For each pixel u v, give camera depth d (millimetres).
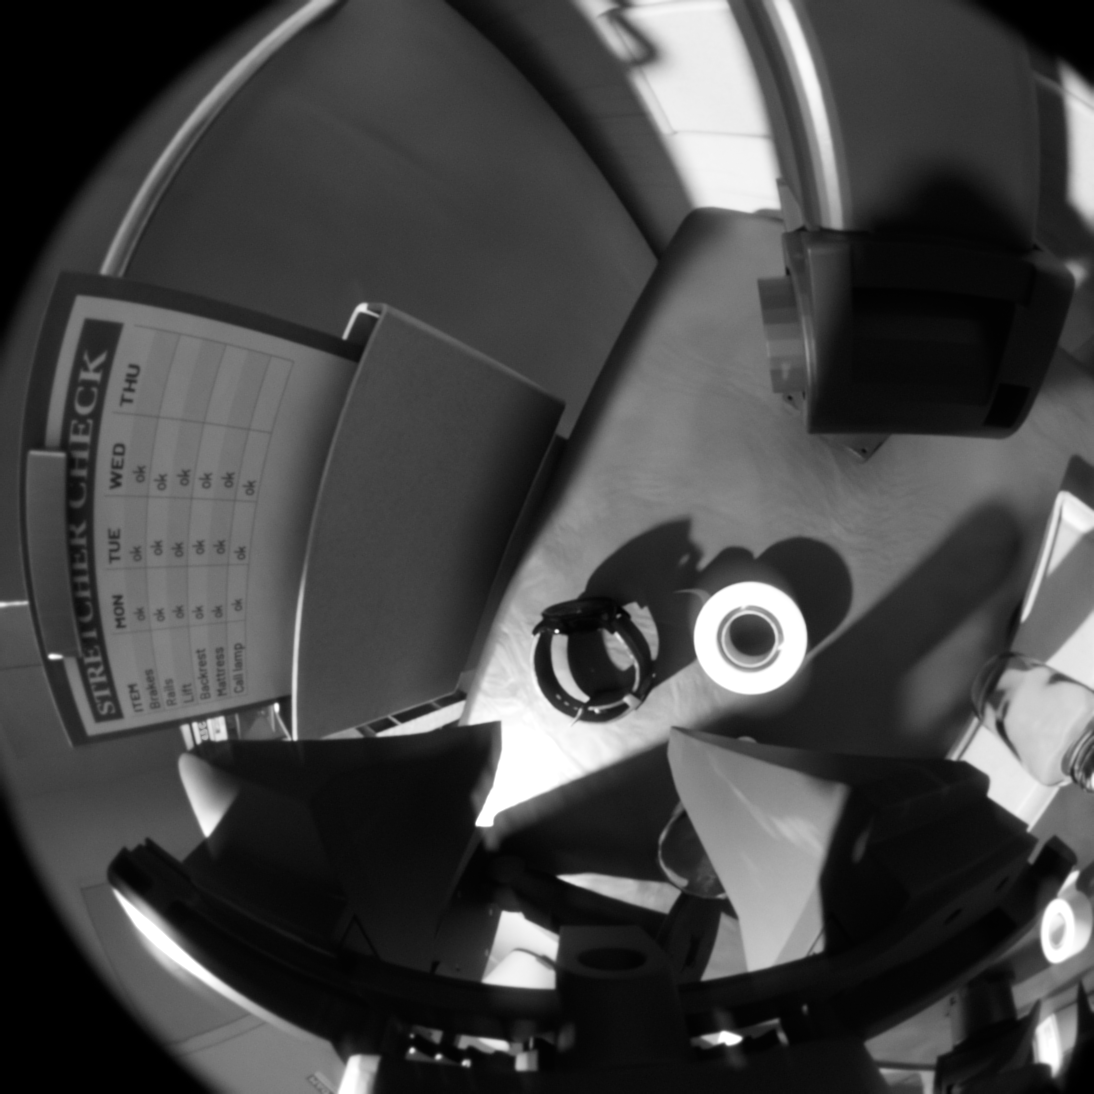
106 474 61
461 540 257
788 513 196
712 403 209
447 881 62
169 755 1129
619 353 232
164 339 64
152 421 75
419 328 153
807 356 76
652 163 318
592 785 248
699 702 218
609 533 237
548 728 260
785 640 181
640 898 237
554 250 343
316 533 160
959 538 160
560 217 319
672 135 259
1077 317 163
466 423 211
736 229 195
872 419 85
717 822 77
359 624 208
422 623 259
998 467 147
